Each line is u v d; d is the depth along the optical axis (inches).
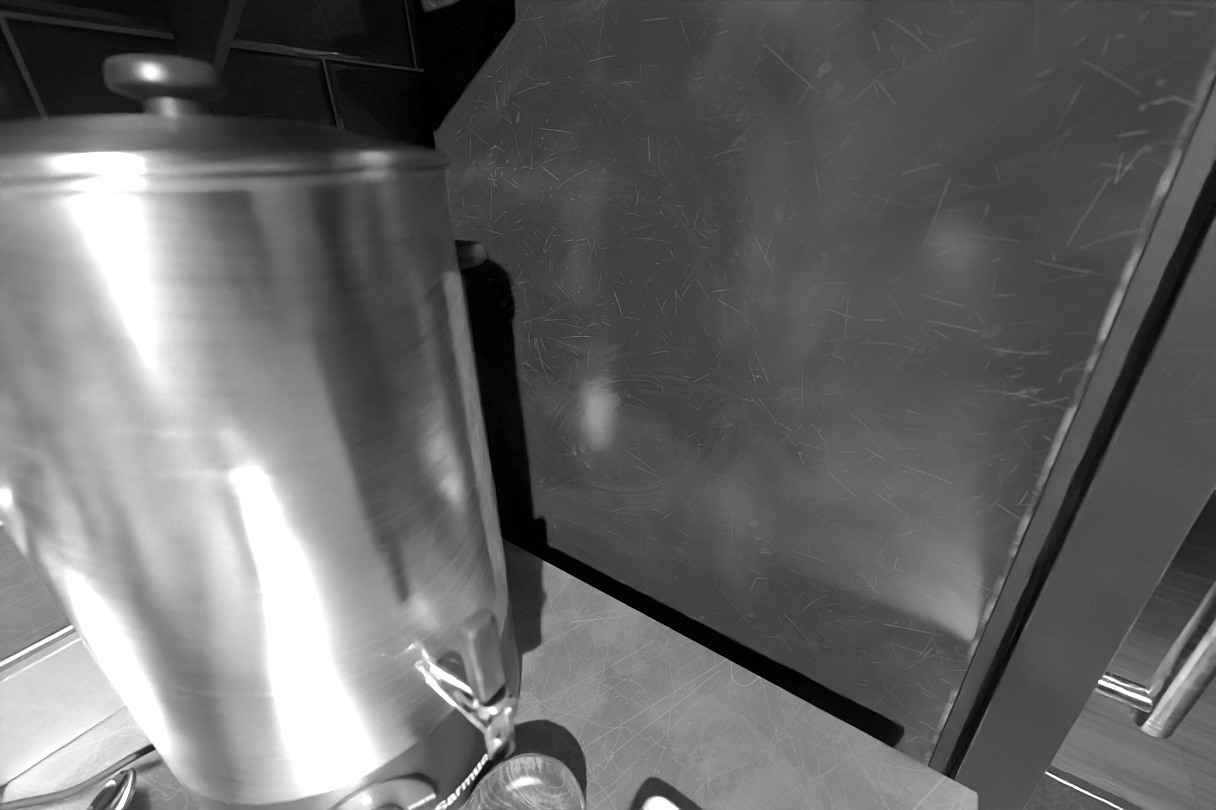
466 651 9.23
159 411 6.69
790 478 16.20
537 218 18.44
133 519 7.19
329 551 8.55
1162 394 10.38
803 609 17.81
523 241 19.26
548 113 16.54
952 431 12.93
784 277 14.00
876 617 16.21
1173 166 9.22
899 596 15.47
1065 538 12.36
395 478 9.08
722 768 13.98
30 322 5.94
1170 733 13.77
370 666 9.82
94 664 15.34
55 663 14.59
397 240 8.24
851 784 13.51
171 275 6.20
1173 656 13.25
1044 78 9.74
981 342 11.88
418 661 10.62
